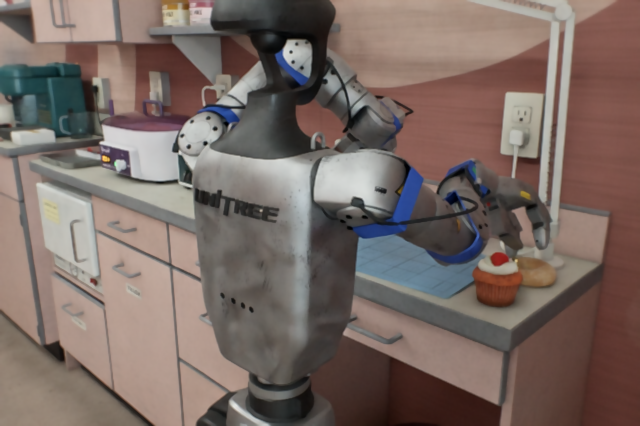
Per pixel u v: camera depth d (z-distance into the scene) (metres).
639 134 0.958
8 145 2.086
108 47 2.200
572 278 0.963
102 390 2.131
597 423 1.114
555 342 0.928
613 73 0.967
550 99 0.956
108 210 1.658
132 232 1.577
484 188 0.872
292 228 0.606
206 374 1.444
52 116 2.236
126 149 1.624
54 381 2.191
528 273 0.927
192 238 1.358
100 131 2.363
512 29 1.074
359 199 0.566
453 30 1.159
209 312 0.746
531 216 0.929
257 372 0.708
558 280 0.955
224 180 0.655
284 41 0.640
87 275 1.918
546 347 0.901
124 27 1.573
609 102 0.981
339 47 1.381
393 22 1.257
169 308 1.513
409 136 1.289
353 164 0.592
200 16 1.485
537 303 0.868
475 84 1.149
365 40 1.322
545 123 0.969
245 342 0.707
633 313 1.024
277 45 0.635
